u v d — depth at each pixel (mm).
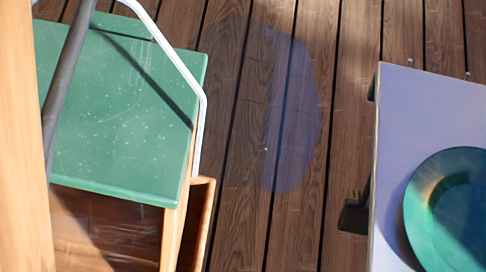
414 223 1146
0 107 213
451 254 1143
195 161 639
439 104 1302
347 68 2535
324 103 2445
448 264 1122
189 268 771
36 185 271
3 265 243
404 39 2638
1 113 215
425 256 1118
